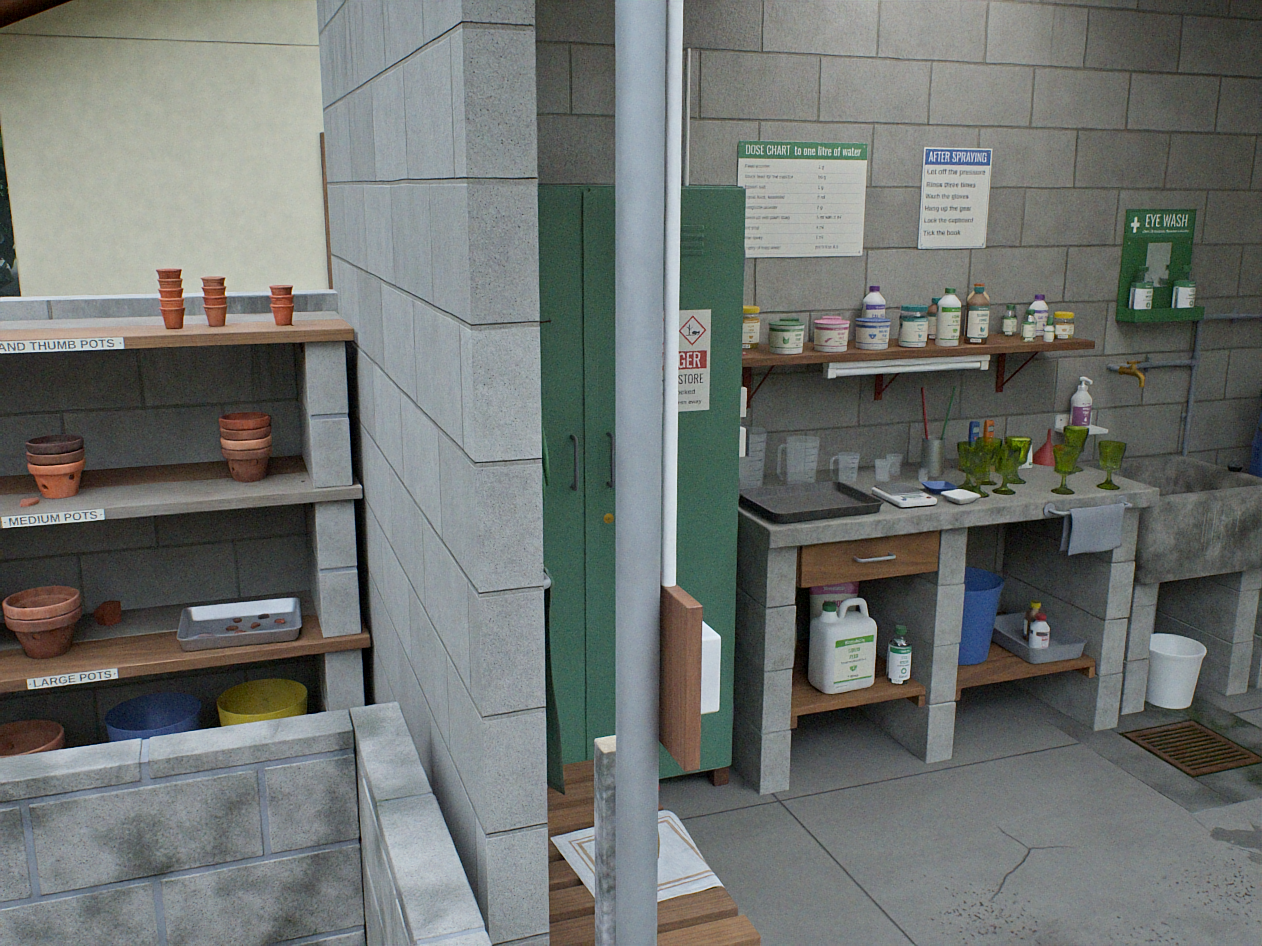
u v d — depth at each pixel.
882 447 4.050
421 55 1.823
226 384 3.248
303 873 2.214
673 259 1.124
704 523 3.336
